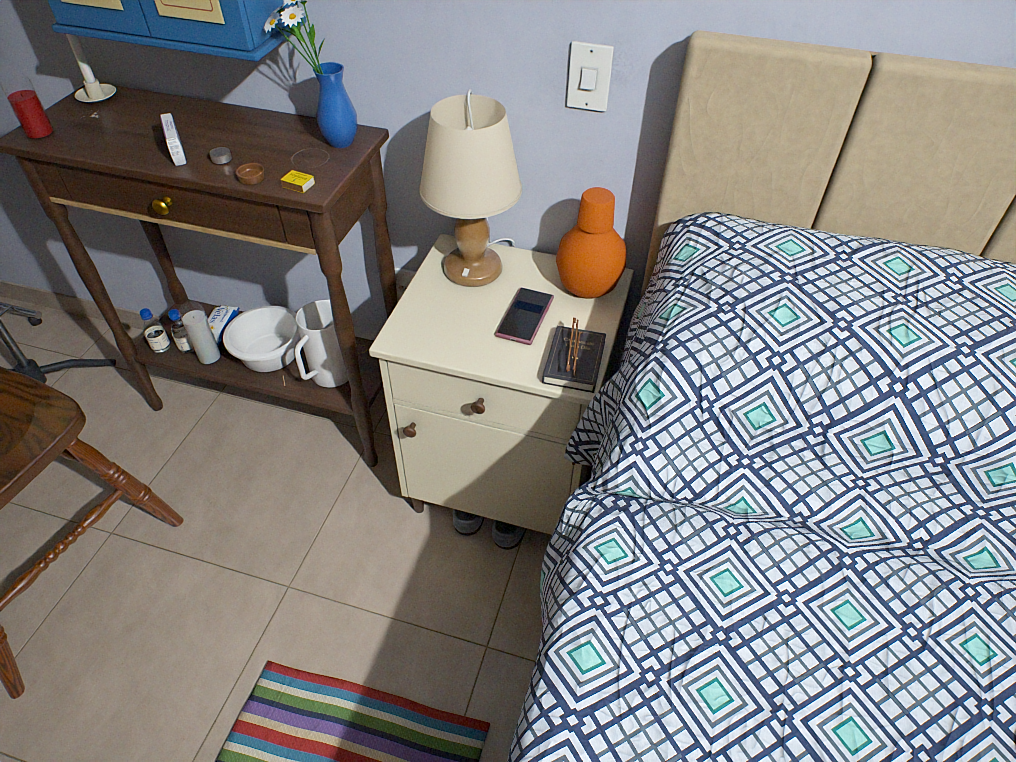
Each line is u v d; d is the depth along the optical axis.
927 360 1.000
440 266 1.573
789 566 1.023
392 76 1.435
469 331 1.431
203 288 2.079
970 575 1.008
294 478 1.911
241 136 1.478
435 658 1.584
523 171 1.499
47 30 1.603
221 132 1.489
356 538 1.788
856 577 1.011
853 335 1.032
